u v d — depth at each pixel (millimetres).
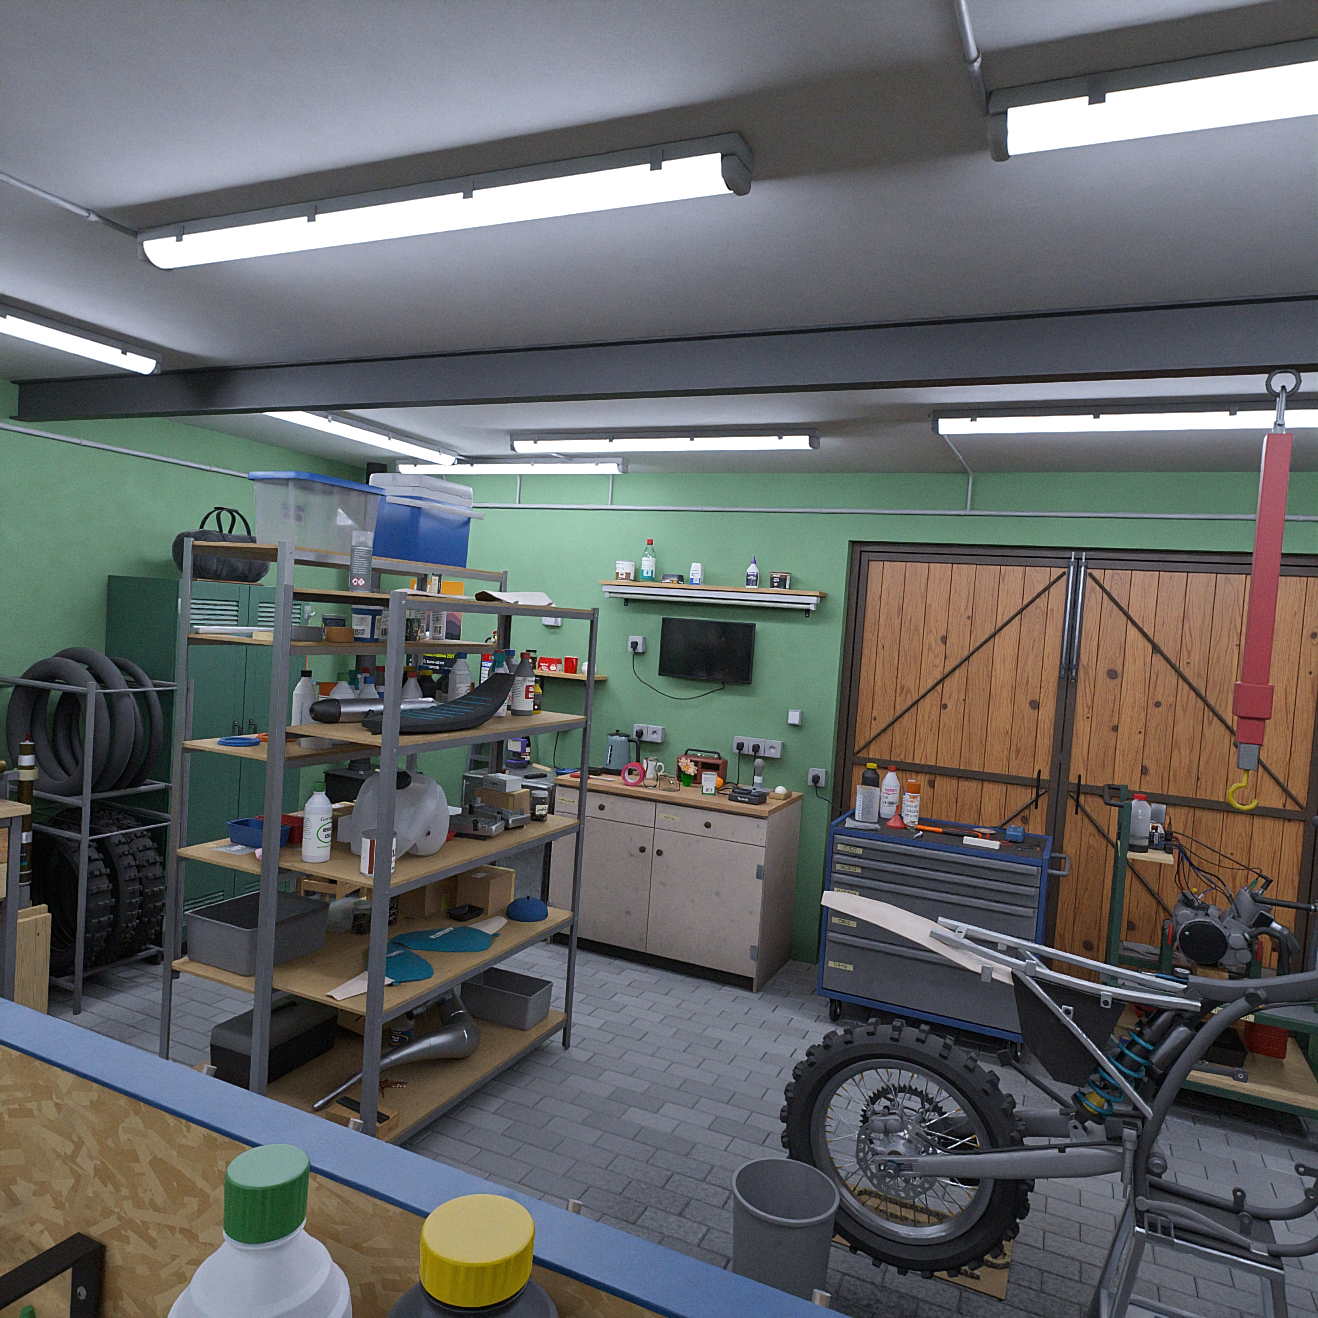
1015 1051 3958
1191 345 2234
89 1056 634
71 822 4148
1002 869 3935
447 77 1490
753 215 1915
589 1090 3533
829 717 4980
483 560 5896
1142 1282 2672
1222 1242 2157
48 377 3946
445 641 3873
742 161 1624
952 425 3421
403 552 3606
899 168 1681
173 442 4794
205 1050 3635
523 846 3432
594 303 2525
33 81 1589
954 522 4706
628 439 4248
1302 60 1255
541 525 5716
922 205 1818
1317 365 2116
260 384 3498
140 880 4112
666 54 1390
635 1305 450
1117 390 3016
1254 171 1606
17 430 4085
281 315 2833
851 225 1930
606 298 2478
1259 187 1659
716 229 1995
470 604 3026
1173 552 4374
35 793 3950
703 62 1403
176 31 1417
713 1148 3201
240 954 3075
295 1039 3275
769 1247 2281
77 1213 623
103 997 4035
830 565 4972
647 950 4790
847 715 5031
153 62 1506
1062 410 3262
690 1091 3578
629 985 4566
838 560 4953
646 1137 3240
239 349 3268
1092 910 4568
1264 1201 3114
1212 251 1934
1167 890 4433
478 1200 428
